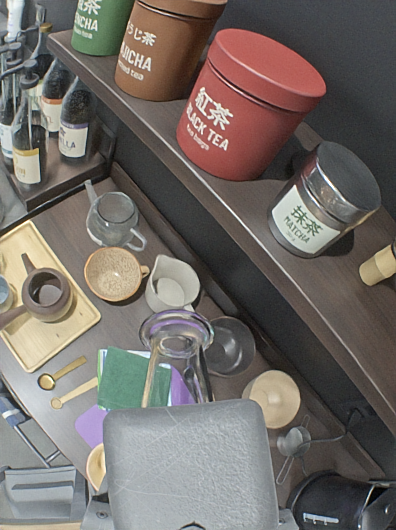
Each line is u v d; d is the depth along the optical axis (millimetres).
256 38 213
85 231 686
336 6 238
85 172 705
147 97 281
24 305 523
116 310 637
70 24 563
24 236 625
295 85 188
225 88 199
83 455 489
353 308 257
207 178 263
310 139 349
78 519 426
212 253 658
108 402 532
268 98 190
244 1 307
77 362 562
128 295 599
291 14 282
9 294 514
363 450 612
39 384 517
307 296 245
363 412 549
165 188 655
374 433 564
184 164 264
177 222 689
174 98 295
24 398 498
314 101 198
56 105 612
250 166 255
